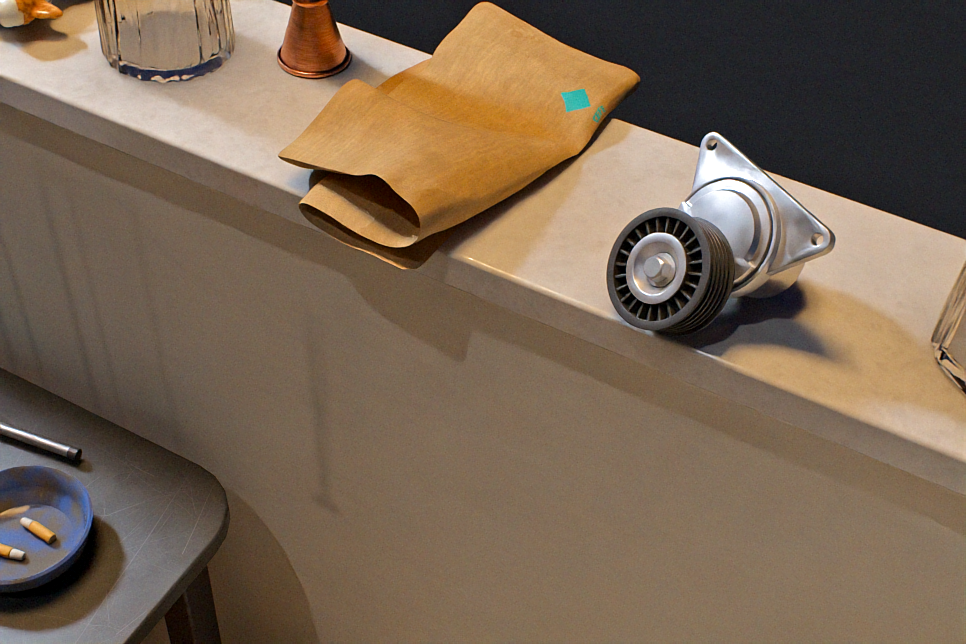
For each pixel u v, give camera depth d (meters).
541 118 0.731
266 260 0.768
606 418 0.707
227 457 0.945
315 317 0.780
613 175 0.708
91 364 0.958
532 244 0.662
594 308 0.630
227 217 0.760
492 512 0.820
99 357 0.945
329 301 0.763
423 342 0.744
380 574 0.944
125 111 0.726
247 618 1.109
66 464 0.922
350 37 0.795
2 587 0.821
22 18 0.758
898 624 0.696
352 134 0.673
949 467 0.580
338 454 0.867
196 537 0.883
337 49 0.761
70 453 0.915
